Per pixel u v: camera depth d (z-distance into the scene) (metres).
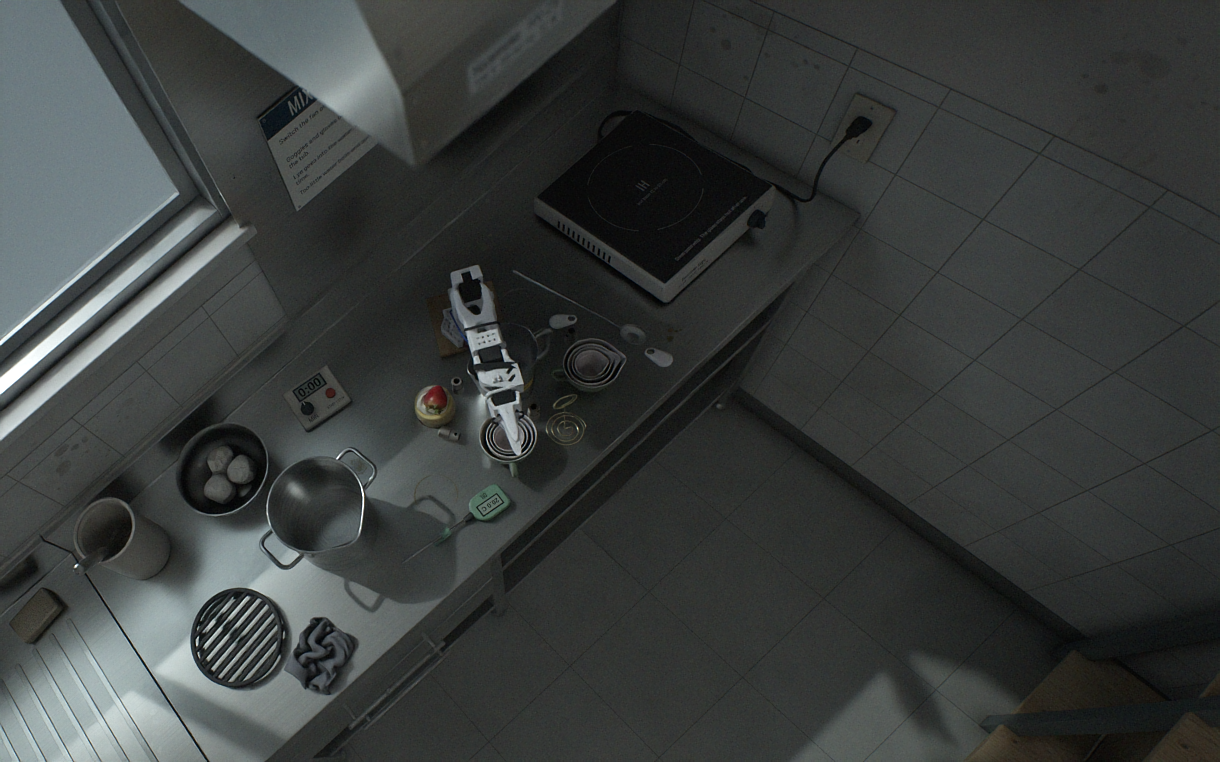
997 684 1.730
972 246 1.236
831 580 1.903
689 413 1.963
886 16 1.094
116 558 1.314
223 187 1.138
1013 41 0.987
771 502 2.012
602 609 2.020
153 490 1.530
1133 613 1.503
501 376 1.142
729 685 1.873
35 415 1.193
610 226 1.421
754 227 1.381
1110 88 0.935
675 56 1.453
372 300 1.569
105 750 1.348
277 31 0.605
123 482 1.473
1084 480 1.379
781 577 1.936
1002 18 0.979
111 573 1.483
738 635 1.911
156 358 1.315
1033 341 1.267
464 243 1.564
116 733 1.355
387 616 1.310
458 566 1.311
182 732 1.324
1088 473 1.361
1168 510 1.278
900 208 1.294
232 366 1.473
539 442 1.359
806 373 1.807
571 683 1.970
